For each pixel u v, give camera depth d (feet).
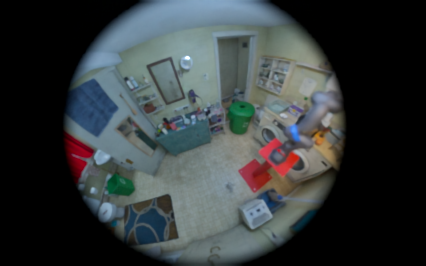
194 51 3.645
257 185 4.243
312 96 1.356
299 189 3.153
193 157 6.384
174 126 4.881
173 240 2.992
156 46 3.005
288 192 3.542
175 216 3.848
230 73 9.412
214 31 3.231
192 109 5.930
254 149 5.873
